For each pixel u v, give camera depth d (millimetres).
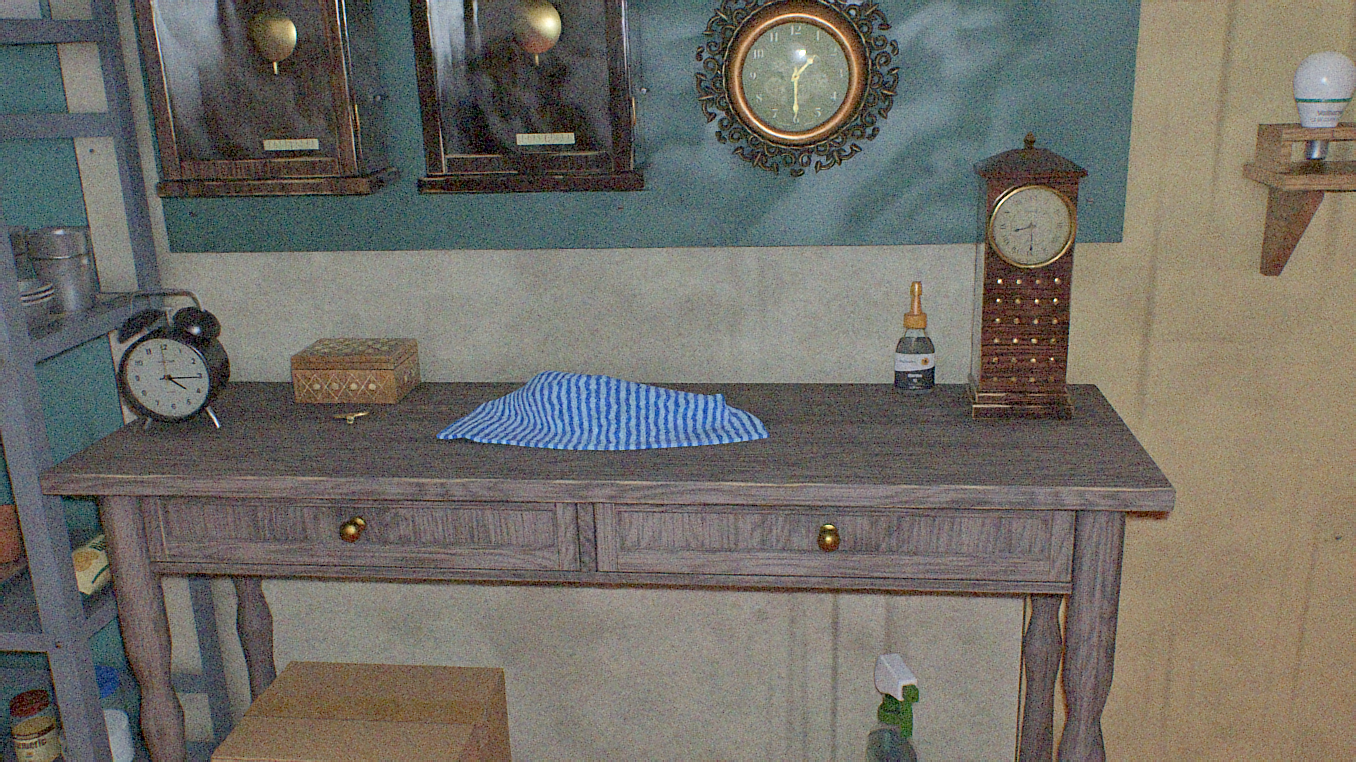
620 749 1664
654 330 1478
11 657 1740
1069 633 1196
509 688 1656
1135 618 1516
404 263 1491
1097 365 1426
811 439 1252
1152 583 1499
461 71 1384
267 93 1419
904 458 1189
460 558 1249
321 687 1520
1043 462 1165
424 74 1298
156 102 1343
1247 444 1433
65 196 1518
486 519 1237
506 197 1437
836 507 1182
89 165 1502
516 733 1676
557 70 1371
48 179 1514
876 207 1389
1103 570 1153
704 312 1464
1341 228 1348
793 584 1212
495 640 1636
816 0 1294
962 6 1314
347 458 1242
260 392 1488
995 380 1286
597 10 1344
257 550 1275
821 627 1572
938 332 1437
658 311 1471
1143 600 1508
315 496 1196
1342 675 1506
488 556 1244
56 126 1478
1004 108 1340
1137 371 1423
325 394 1430
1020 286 1256
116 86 1429
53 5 1447
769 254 1433
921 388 1387
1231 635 1508
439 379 1532
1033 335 1269
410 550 1253
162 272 1533
